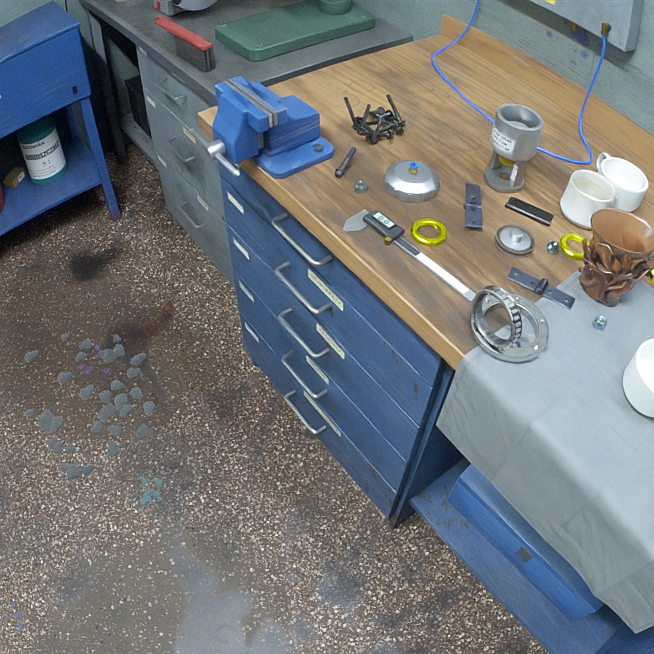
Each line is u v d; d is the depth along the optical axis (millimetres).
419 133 1051
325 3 1419
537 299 806
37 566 1356
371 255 851
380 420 1135
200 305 1943
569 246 877
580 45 1049
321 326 1151
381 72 1199
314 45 1383
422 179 920
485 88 1177
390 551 1448
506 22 1178
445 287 816
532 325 774
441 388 921
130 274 2025
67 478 1532
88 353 1810
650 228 736
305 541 1462
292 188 941
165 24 1329
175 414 1686
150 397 1719
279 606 1349
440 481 1371
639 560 591
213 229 1754
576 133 1088
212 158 920
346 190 941
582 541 688
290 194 932
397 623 1324
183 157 1671
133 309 1927
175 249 2104
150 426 1658
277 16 1429
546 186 969
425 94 1145
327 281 1037
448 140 1041
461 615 1333
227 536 1463
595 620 1122
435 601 1360
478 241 875
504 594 1188
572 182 871
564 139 1070
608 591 671
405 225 892
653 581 579
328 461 1608
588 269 766
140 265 2053
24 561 1359
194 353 1823
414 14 1400
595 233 724
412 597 1368
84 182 2021
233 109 881
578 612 1083
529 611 1157
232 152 915
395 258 848
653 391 635
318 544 1458
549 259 857
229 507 1514
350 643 1290
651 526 587
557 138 1070
